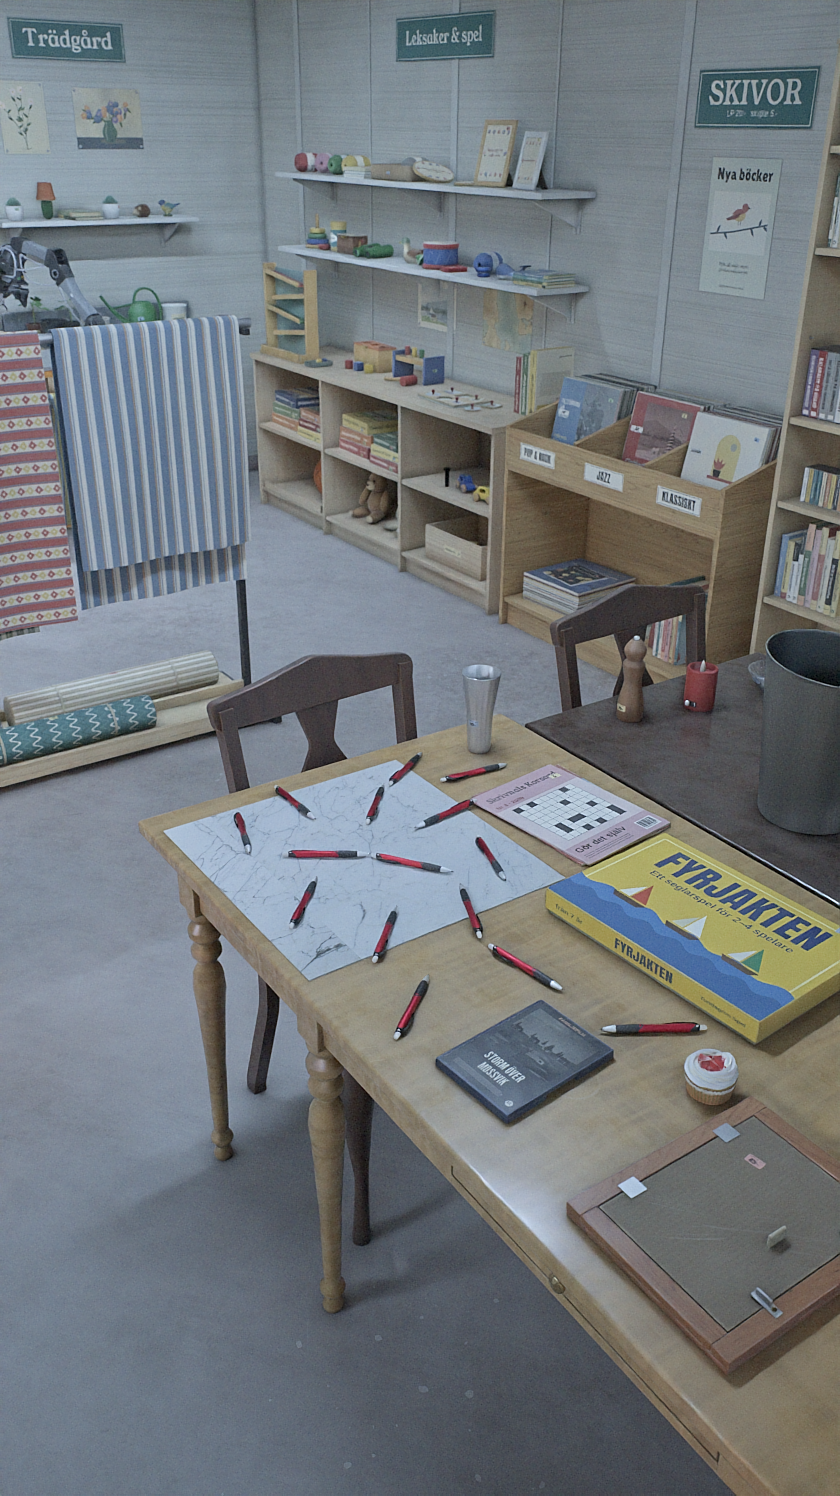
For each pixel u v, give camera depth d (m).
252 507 6.581
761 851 2.092
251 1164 2.453
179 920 3.193
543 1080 1.553
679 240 4.404
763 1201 1.378
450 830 2.119
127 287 6.448
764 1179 1.406
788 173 3.973
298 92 6.138
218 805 2.193
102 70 5.993
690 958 1.733
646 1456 1.931
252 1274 2.222
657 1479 1.900
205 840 2.082
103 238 6.288
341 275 6.243
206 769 3.933
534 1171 1.438
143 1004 2.890
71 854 3.474
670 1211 1.364
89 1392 2.018
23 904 3.252
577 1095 1.550
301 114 6.174
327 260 6.221
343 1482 1.890
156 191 6.349
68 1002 2.895
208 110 6.344
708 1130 1.472
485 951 1.816
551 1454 1.932
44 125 5.938
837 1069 1.599
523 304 5.166
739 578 4.125
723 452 4.131
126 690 4.160
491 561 5.076
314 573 5.639
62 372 3.437
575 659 2.605
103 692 4.119
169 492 3.753
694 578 4.455
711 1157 1.435
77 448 3.539
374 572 5.660
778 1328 1.235
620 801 2.204
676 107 4.266
